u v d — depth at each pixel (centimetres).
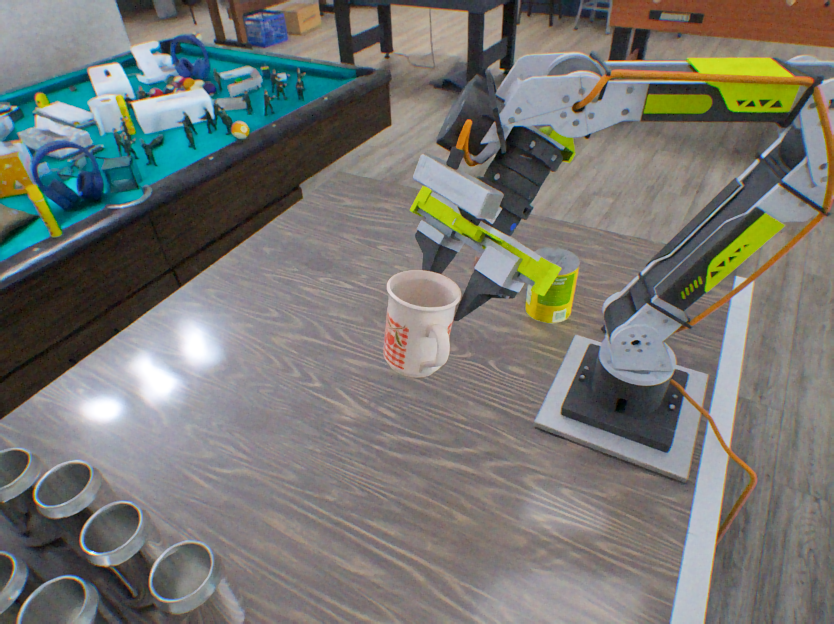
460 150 50.3
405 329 56.2
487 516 66.4
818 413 187.7
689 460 69.6
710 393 79.2
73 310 147.7
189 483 71.5
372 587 60.6
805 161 51.0
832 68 49.6
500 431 75.7
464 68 462.0
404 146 365.2
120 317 159.1
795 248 260.2
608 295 96.8
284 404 81.0
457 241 60.7
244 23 555.1
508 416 77.6
